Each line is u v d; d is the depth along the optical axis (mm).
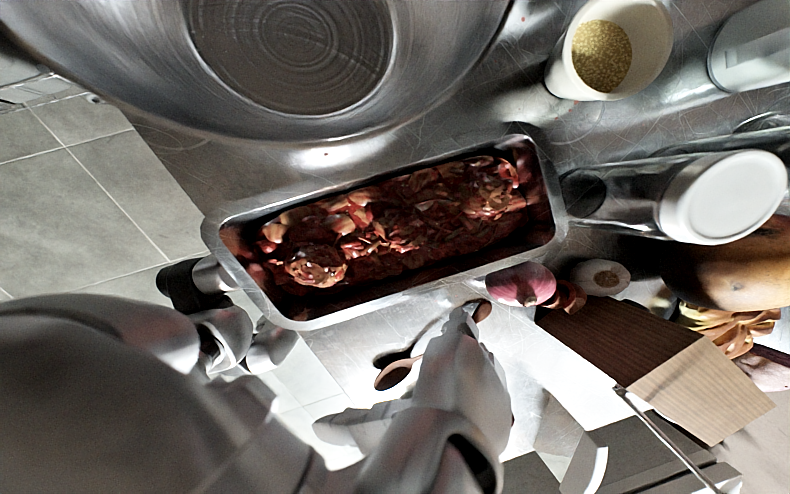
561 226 248
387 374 332
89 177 932
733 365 244
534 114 258
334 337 308
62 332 87
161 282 424
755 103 290
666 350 232
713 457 656
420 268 277
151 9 177
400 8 204
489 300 324
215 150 227
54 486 72
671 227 181
